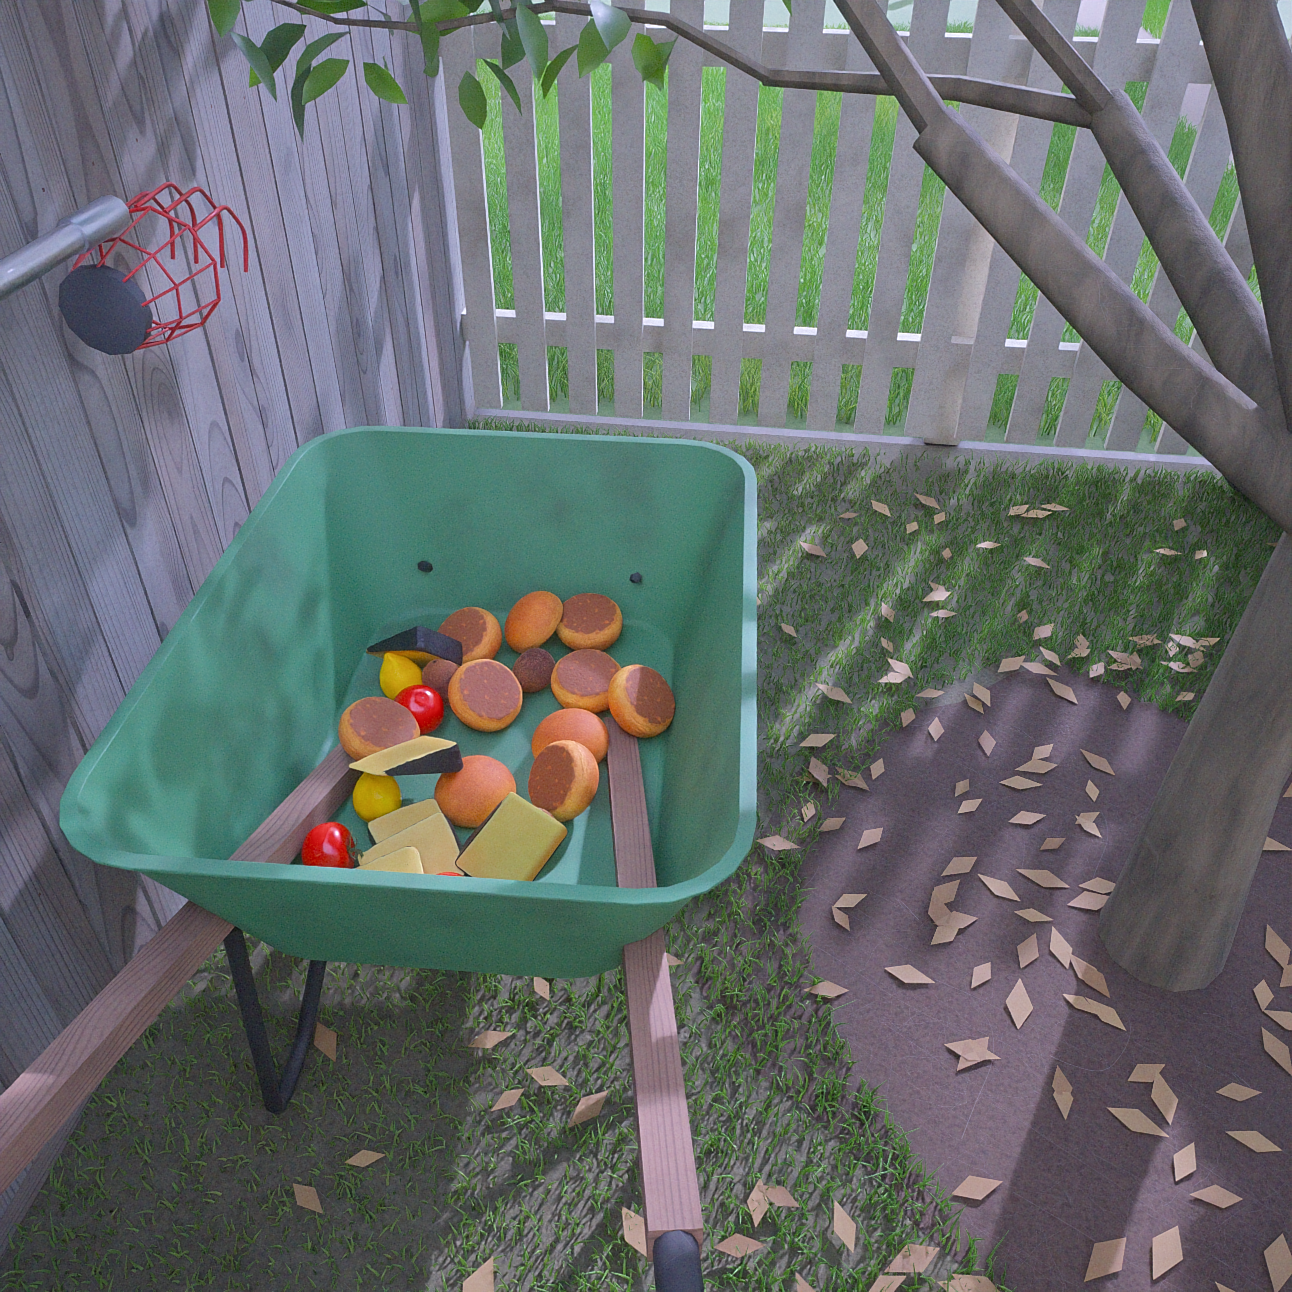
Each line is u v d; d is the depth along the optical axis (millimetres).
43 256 988
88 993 1388
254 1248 1277
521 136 2432
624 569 1626
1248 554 2432
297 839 1244
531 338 2722
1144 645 2139
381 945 1115
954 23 7284
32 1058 1288
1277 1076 1452
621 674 1426
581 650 1498
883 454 2780
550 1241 1285
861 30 1087
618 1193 1329
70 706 1296
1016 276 2474
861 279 3656
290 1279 1251
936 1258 1273
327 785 1316
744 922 1641
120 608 1382
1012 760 1916
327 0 1291
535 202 2517
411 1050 1476
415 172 2311
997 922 1644
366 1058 1467
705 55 2302
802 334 2643
